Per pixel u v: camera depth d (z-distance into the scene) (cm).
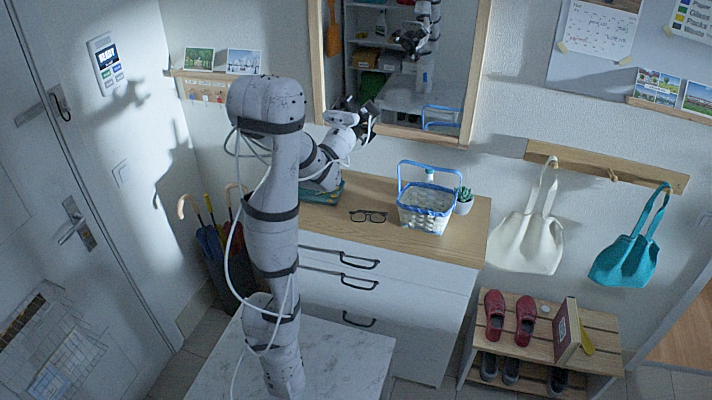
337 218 142.4
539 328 163.3
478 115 134.4
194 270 207.7
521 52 116.5
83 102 122.1
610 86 111.8
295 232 68.8
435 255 129.5
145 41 142.4
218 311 223.3
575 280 165.0
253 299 77.4
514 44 115.8
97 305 144.7
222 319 219.3
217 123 172.8
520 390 172.6
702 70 97.2
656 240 139.4
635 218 137.2
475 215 143.6
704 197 121.5
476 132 138.5
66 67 111.9
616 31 101.1
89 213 134.6
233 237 191.5
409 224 134.3
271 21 135.5
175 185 180.4
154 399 181.1
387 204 148.2
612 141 123.3
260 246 66.5
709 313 212.3
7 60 91.6
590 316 166.6
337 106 105.2
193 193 195.0
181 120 174.9
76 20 110.3
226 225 192.2
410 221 133.4
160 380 189.1
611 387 183.1
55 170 116.9
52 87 107.5
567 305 150.0
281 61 144.5
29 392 112.2
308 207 146.8
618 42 102.8
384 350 104.9
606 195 136.0
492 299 169.7
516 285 177.7
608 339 156.9
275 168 60.8
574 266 160.6
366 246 137.2
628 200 134.0
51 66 105.2
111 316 153.1
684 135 112.2
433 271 134.7
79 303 135.5
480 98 130.4
